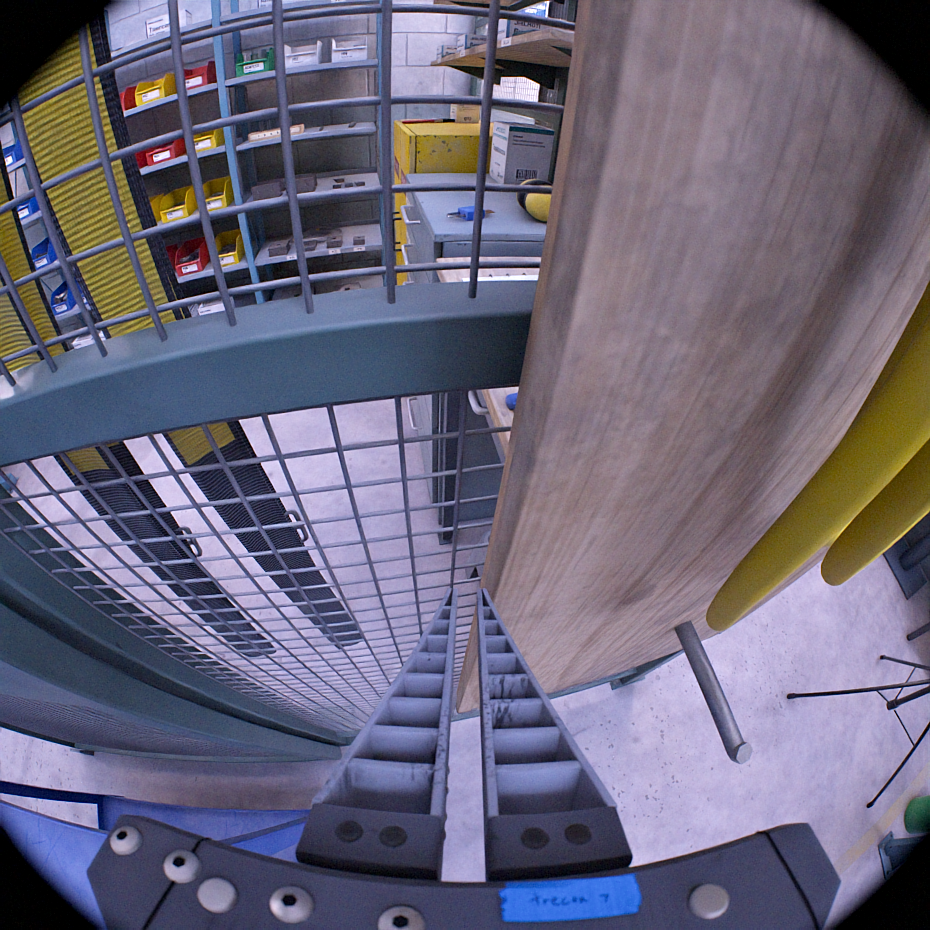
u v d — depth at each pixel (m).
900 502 0.090
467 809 0.905
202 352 0.107
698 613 0.400
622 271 0.079
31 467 0.124
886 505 0.097
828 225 0.072
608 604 0.264
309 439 1.706
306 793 0.892
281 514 0.321
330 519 0.204
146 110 1.147
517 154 0.937
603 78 0.050
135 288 0.148
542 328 0.102
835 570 0.141
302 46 1.234
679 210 0.069
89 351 0.106
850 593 1.324
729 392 0.118
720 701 0.347
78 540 1.287
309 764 0.948
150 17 0.881
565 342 0.092
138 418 0.116
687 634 0.404
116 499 0.253
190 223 0.087
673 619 0.379
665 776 0.951
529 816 0.059
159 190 1.670
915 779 0.743
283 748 0.574
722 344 0.101
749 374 0.113
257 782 0.889
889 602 1.280
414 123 1.294
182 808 0.663
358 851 0.050
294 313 0.117
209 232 0.089
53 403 0.099
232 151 1.392
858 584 1.350
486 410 0.538
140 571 1.253
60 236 0.108
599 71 0.051
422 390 0.138
